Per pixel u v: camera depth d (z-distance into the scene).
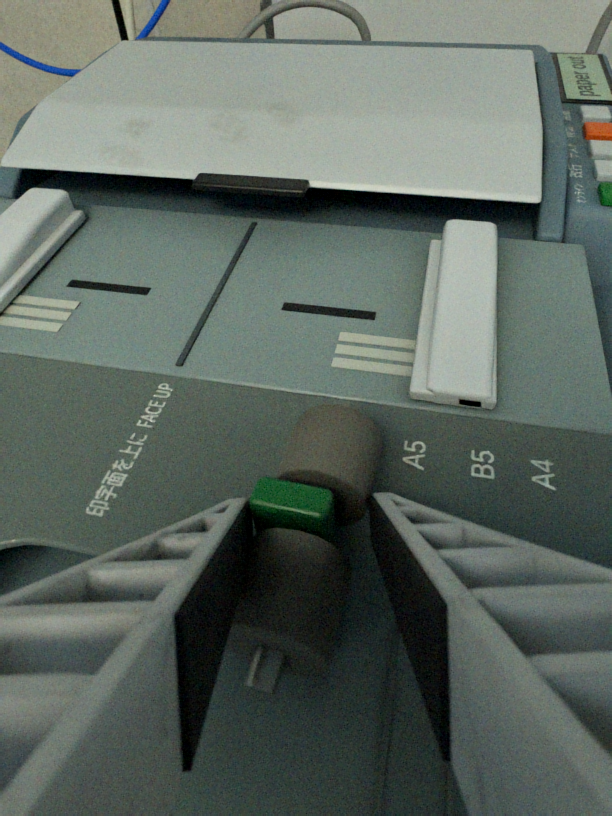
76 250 0.218
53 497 0.139
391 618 0.116
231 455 0.147
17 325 0.188
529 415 0.153
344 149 0.218
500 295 0.188
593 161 0.229
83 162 0.229
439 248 0.199
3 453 0.150
